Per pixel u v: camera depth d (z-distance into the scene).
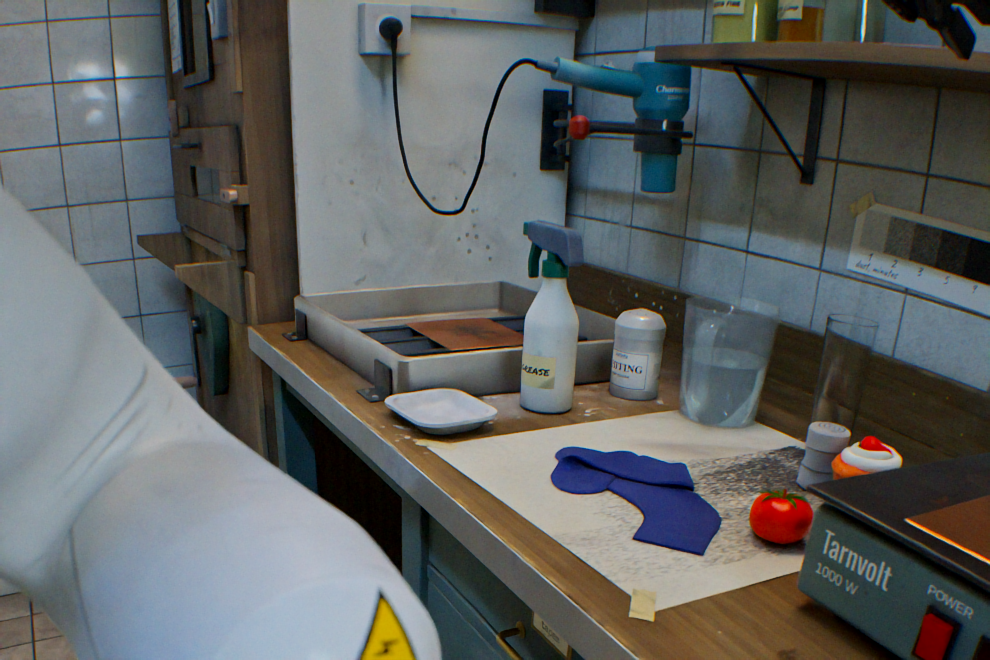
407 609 0.260
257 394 1.630
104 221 2.084
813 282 1.139
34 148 1.927
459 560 0.973
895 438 1.032
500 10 1.366
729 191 1.239
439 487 0.865
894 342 1.042
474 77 1.414
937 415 0.987
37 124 1.899
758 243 1.215
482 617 0.961
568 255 0.956
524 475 0.889
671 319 1.415
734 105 1.176
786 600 0.673
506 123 1.480
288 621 0.235
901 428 1.043
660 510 0.808
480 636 0.966
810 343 1.151
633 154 1.419
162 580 0.251
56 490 0.302
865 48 0.751
